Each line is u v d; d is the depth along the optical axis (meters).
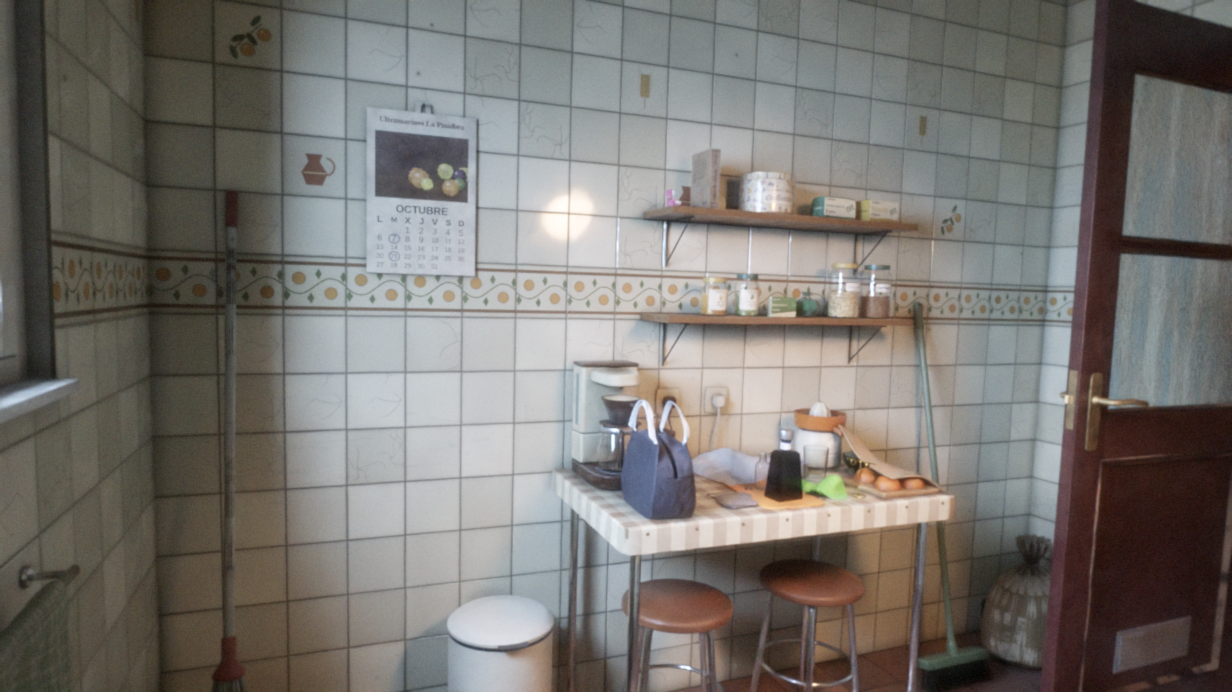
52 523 1.110
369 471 1.936
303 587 1.901
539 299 2.063
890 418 2.562
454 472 2.019
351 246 1.870
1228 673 2.169
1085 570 1.886
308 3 1.783
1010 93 2.632
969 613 2.790
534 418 2.088
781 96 2.288
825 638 2.545
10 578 0.958
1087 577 1.891
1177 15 1.828
